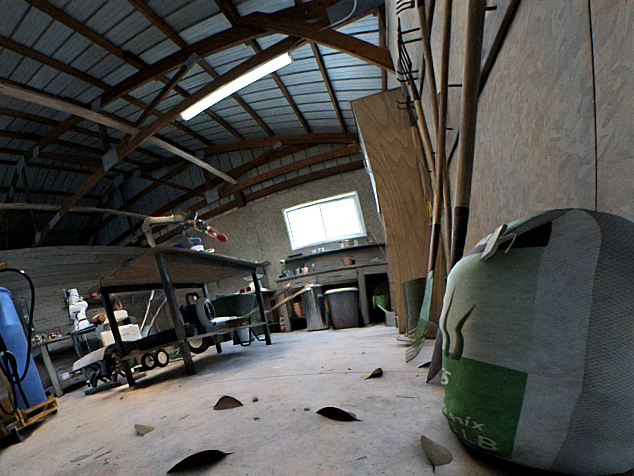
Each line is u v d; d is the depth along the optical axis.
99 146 2.883
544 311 0.138
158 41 0.918
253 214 3.645
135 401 1.258
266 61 0.901
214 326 2.093
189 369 1.569
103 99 1.563
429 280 0.673
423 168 0.854
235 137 2.847
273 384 0.898
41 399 1.526
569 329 0.125
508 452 0.240
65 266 3.677
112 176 4.192
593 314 0.101
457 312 0.228
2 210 3.387
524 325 0.160
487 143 0.319
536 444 0.202
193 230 4.310
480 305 0.195
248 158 3.134
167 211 4.439
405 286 1.289
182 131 2.680
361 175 2.458
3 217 3.481
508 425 0.223
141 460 0.569
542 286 0.129
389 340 1.458
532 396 0.186
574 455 0.167
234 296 2.565
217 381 1.183
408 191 1.083
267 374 1.081
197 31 0.823
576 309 0.112
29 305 3.376
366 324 3.291
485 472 0.265
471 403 0.262
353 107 0.858
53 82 1.196
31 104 1.437
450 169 0.643
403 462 0.337
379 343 1.386
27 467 0.781
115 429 0.871
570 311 0.117
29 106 1.460
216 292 4.876
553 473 0.212
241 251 4.162
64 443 0.911
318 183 2.840
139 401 1.226
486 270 0.170
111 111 1.957
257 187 3.433
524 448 0.219
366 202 2.690
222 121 2.351
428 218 1.066
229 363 1.694
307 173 2.916
